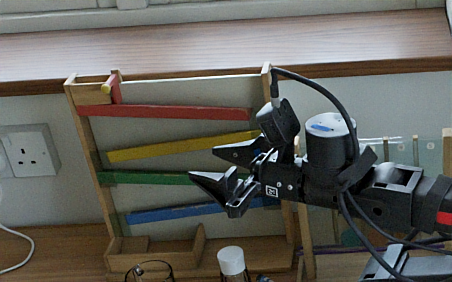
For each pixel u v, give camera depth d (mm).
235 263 1119
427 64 1231
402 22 1358
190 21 1428
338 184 923
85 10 1429
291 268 1251
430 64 1231
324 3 1412
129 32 1397
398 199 917
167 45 1332
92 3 1427
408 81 1274
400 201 917
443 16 1371
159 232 1304
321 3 1412
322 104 1296
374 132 1326
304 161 940
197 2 1429
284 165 961
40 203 1400
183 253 1226
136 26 1421
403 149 1092
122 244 1300
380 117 1310
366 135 1329
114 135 1200
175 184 1215
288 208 1254
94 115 1147
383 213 927
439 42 1271
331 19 1391
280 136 930
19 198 1394
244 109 1144
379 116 1309
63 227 1390
